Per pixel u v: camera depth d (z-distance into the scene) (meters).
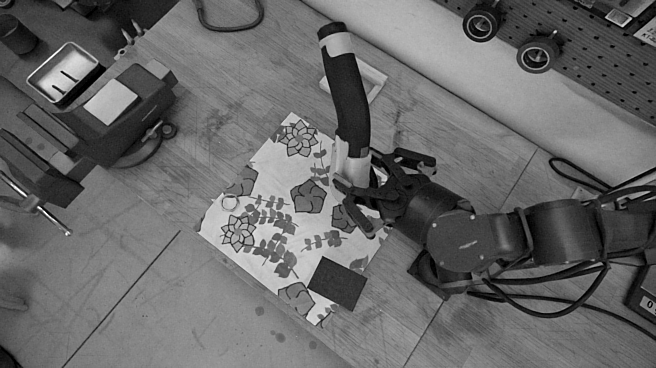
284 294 0.750
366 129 0.487
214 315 1.589
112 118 0.745
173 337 1.562
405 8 0.774
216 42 0.927
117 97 0.759
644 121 0.616
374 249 0.778
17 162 0.653
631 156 0.721
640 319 0.742
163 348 1.549
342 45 0.469
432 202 0.424
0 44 1.039
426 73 0.896
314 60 0.914
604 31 0.542
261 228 0.790
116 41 1.044
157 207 0.803
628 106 0.613
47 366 1.527
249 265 0.767
